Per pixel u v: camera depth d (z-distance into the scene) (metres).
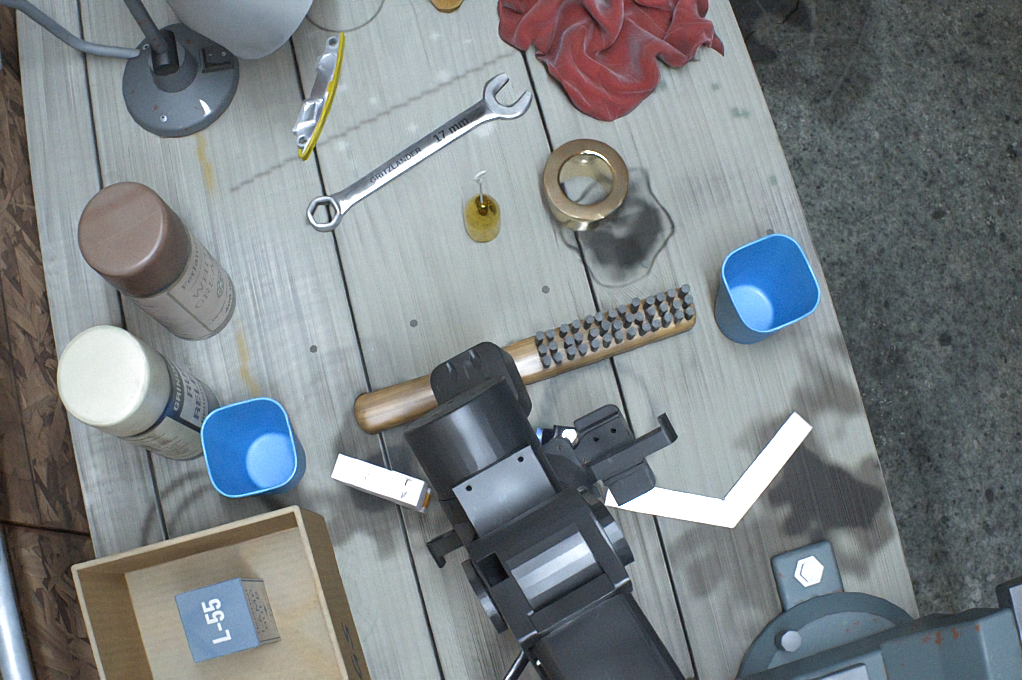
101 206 0.734
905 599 0.872
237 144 0.955
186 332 0.890
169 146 0.955
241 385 0.912
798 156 1.773
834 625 0.840
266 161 0.952
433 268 0.931
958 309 1.720
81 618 0.822
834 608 0.846
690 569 0.880
